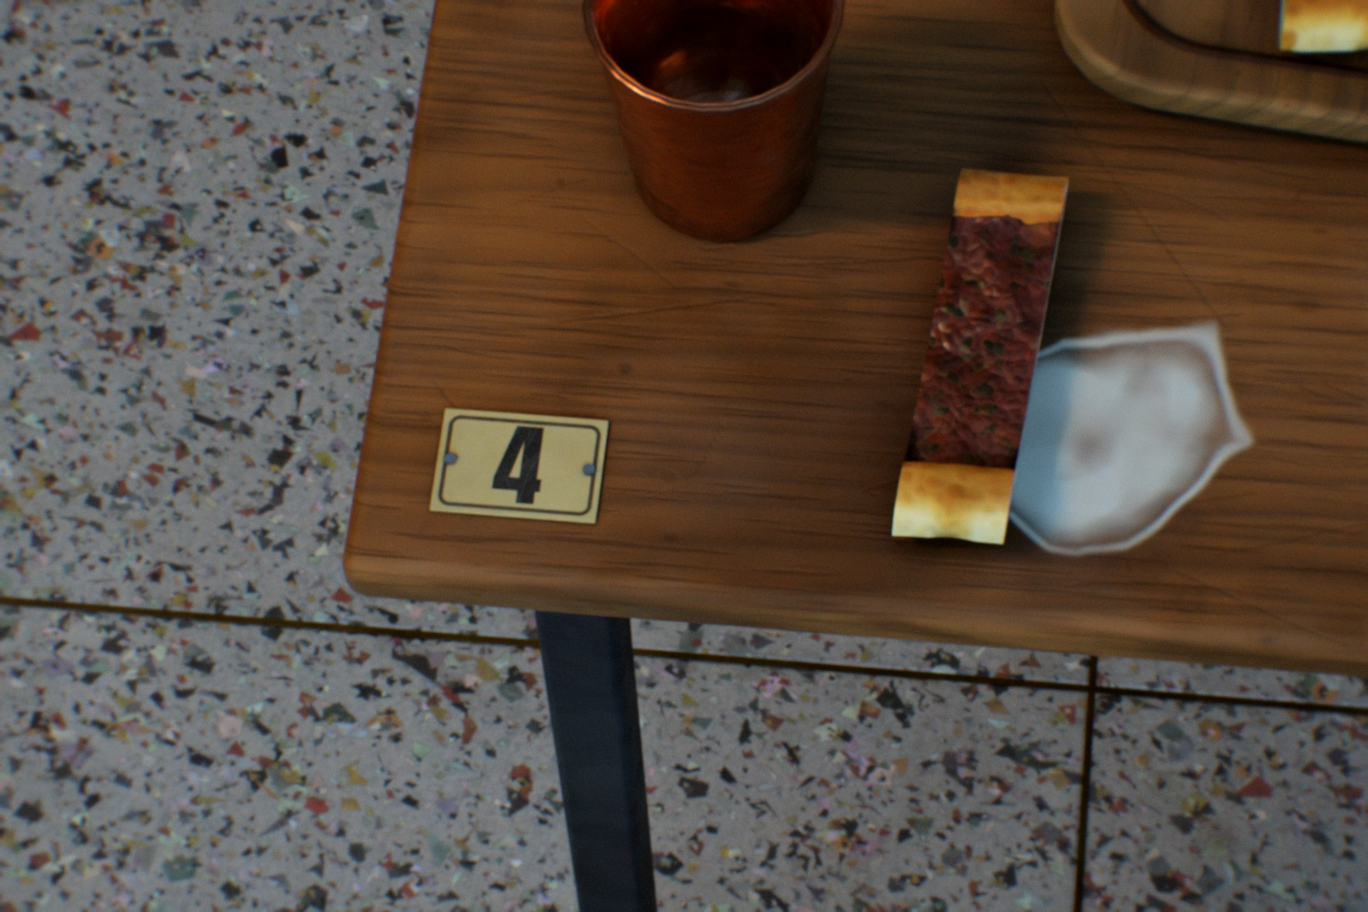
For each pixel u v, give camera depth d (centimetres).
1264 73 113.2
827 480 110.2
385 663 190.3
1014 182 112.1
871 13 117.7
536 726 188.4
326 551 193.3
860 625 108.9
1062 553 108.9
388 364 112.6
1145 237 113.6
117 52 207.9
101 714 189.6
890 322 112.6
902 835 185.0
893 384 111.6
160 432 196.9
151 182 203.9
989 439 108.6
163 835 186.5
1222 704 187.5
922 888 183.7
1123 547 108.9
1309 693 187.6
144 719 189.4
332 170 203.8
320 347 198.8
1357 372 111.2
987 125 115.6
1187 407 110.8
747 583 108.8
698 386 111.8
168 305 200.4
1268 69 113.2
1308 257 113.1
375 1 208.8
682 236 114.2
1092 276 113.0
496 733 188.3
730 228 113.0
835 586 108.7
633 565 109.2
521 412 111.7
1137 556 108.7
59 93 206.8
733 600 108.8
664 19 112.3
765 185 110.8
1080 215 114.0
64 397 198.1
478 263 114.1
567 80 117.0
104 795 187.6
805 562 109.1
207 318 199.9
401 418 111.7
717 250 114.0
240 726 189.0
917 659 189.3
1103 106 115.8
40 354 199.3
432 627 191.1
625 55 111.7
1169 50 113.7
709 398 111.6
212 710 189.5
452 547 109.7
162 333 199.6
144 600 192.4
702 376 112.0
